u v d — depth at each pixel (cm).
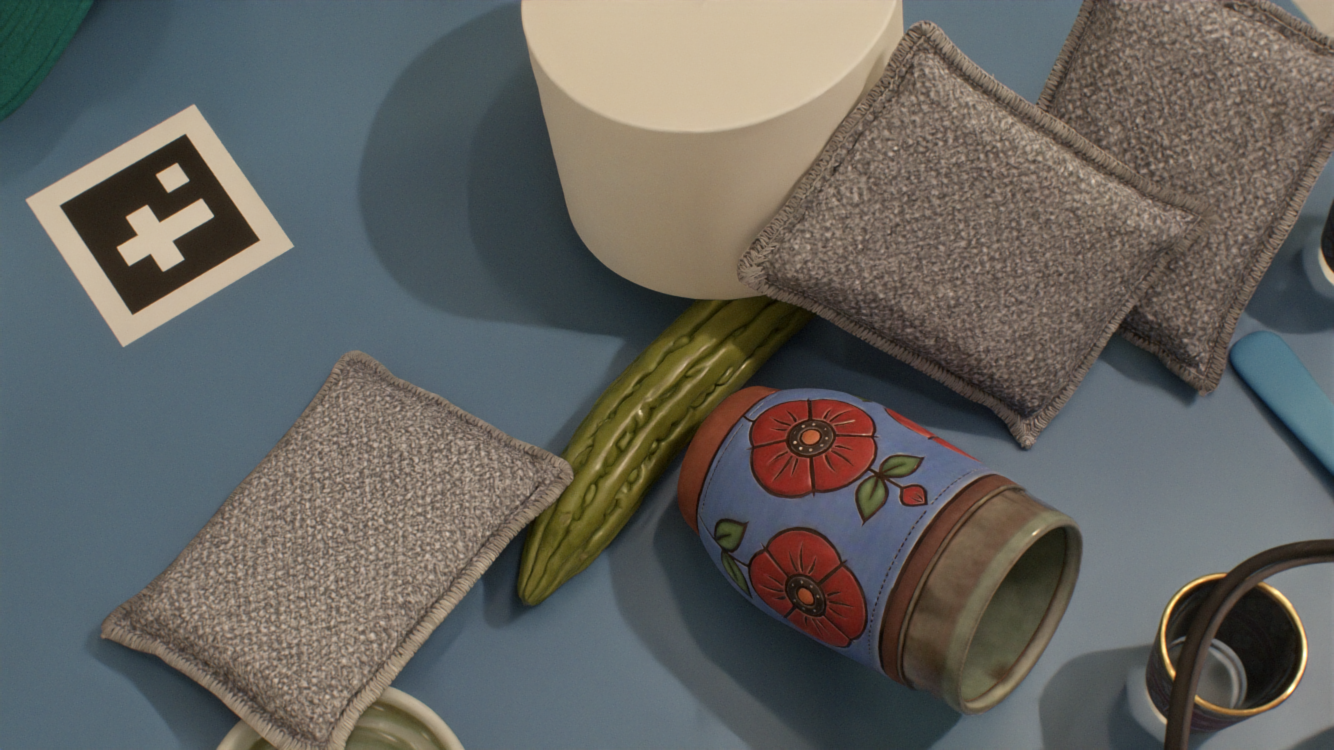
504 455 84.0
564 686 85.1
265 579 82.9
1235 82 84.2
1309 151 84.6
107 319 90.1
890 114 81.1
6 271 90.8
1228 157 85.0
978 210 82.6
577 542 83.9
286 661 80.7
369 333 90.1
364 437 85.6
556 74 81.9
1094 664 85.7
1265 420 89.4
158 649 83.3
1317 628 86.4
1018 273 84.0
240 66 94.3
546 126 93.6
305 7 95.4
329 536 83.4
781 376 89.7
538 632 85.8
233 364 89.5
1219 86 84.5
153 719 84.3
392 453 85.0
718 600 86.4
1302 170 85.1
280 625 81.6
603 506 84.1
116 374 89.3
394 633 81.1
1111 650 85.9
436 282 90.9
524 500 83.8
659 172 81.8
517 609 86.1
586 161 83.9
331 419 86.4
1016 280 84.1
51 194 92.0
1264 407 89.6
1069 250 83.9
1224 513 88.0
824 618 79.6
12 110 88.0
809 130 81.0
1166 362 89.0
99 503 87.3
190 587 83.4
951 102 80.6
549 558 84.0
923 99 80.5
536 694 84.9
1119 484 88.4
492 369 89.6
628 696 85.0
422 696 84.8
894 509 78.0
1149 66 85.4
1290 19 83.9
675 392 85.7
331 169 92.7
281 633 81.4
